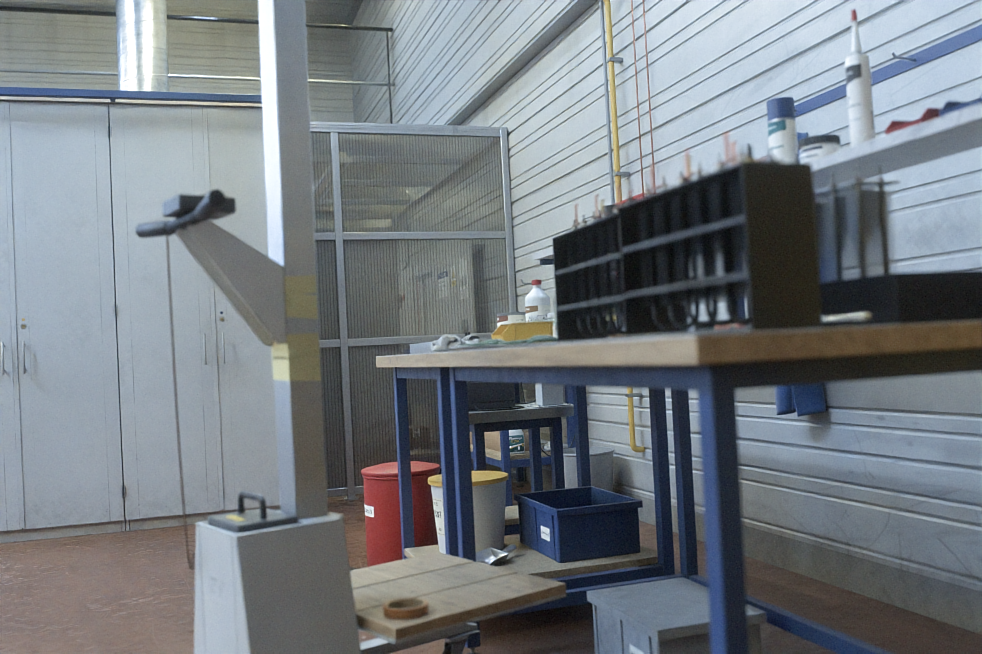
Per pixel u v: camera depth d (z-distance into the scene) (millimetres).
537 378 1902
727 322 1436
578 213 4900
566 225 5062
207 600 1829
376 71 9826
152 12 5809
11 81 10015
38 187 4687
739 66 3427
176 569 3798
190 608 3166
